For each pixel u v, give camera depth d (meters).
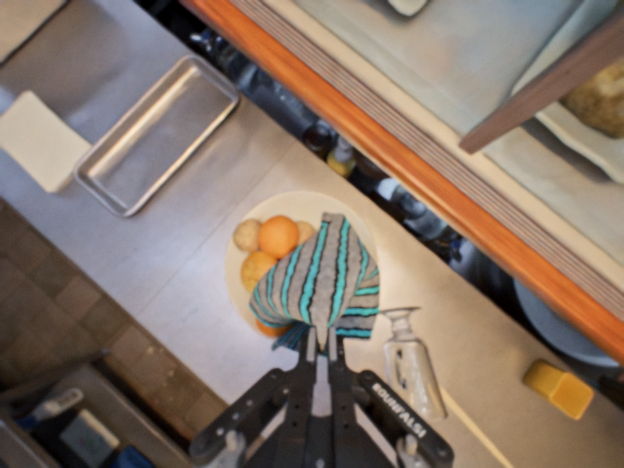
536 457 0.391
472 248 0.722
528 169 0.203
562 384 0.391
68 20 0.444
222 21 0.254
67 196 0.417
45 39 0.441
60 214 0.414
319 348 0.188
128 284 0.406
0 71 0.434
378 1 0.221
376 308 0.322
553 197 0.188
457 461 0.389
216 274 0.409
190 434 1.283
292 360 0.399
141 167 0.422
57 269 1.346
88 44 0.441
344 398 0.129
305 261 0.275
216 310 0.404
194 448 0.111
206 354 0.398
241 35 0.253
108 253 0.410
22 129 0.413
